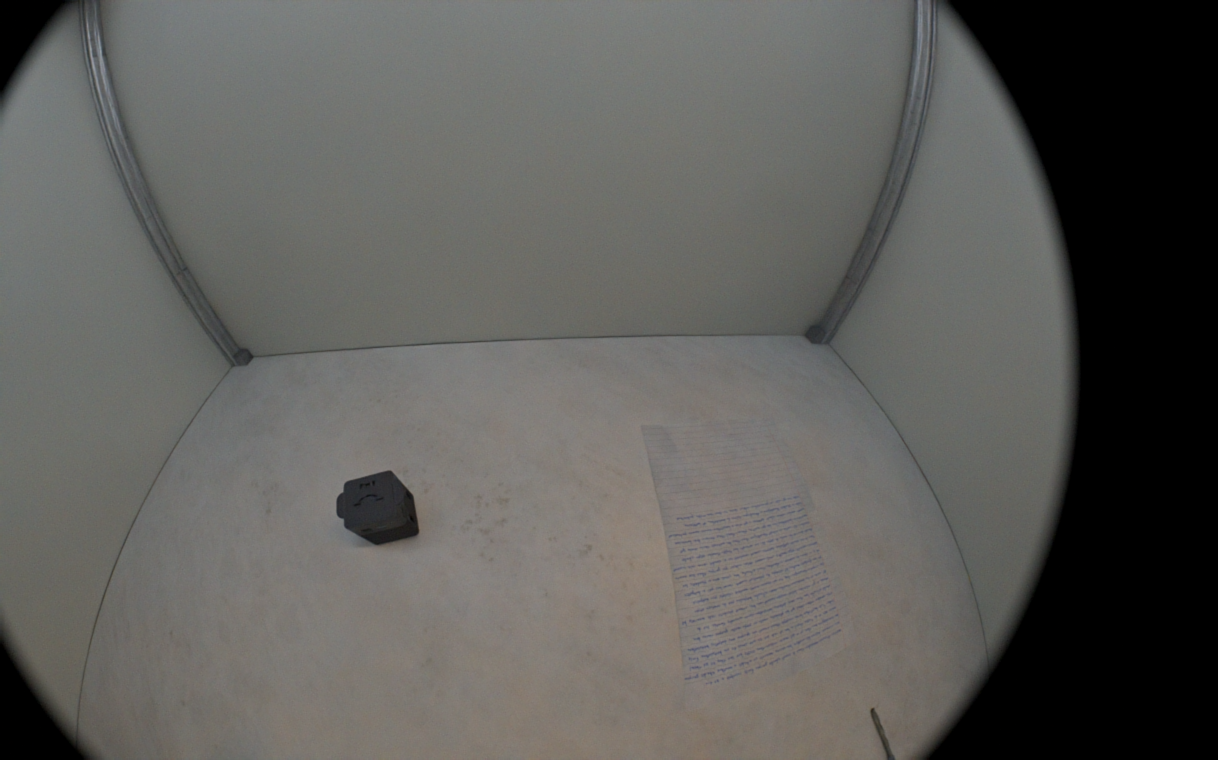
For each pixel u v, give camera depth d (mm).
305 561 231
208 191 266
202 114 189
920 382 195
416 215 327
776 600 161
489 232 344
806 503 217
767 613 156
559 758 107
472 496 286
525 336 460
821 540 184
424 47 192
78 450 154
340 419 371
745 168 251
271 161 258
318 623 187
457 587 220
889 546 142
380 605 206
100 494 177
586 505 268
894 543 140
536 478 295
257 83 185
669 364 398
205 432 360
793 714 79
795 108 180
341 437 349
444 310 428
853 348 335
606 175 286
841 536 178
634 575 213
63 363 141
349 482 238
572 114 242
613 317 428
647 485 275
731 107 205
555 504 273
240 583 202
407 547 248
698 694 125
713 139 237
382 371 436
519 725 131
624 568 219
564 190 303
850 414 281
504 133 260
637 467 291
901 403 231
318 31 161
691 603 183
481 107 240
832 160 206
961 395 121
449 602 210
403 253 363
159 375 317
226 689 115
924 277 173
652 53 183
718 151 245
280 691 131
